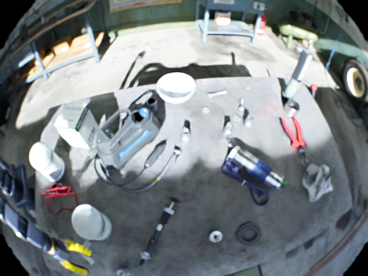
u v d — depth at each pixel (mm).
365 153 1574
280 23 2270
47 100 1853
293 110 665
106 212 509
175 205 531
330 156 615
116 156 498
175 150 602
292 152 623
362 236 931
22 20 966
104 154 484
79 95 1867
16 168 533
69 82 1992
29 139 1569
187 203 535
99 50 2324
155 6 2190
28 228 189
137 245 466
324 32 2204
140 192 547
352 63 1506
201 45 2334
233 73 2056
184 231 494
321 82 2163
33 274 679
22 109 1804
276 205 529
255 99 739
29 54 1498
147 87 755
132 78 1979
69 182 546
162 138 639
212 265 441
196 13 2351
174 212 521
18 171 528
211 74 2026
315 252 1070
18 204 457
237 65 2140
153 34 2496
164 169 574
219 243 476
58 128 515
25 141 1554
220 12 2223
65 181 546
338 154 620
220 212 523
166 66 2082
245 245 463
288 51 2480
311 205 520
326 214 495
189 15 2434
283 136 655
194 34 2498
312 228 476
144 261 442
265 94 758
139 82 1945
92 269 404
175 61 2133
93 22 2127
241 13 2446
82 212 427
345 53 1862
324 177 525
